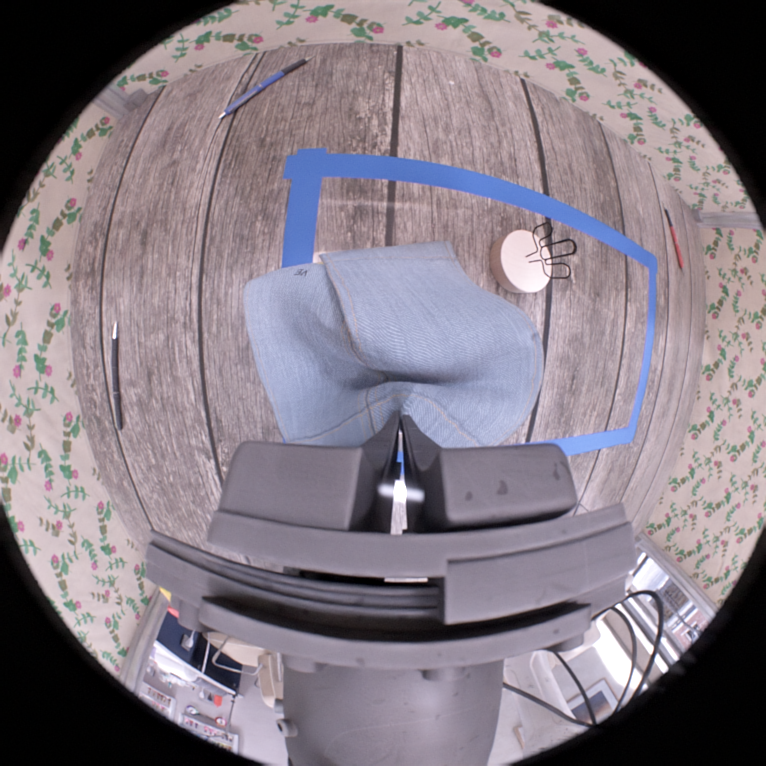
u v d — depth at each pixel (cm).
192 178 17.6
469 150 20.3
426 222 22.0
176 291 20.5
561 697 8.5
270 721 54.3
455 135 19.7
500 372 18.0
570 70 11.1
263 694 52.6
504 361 17.2
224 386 23.4
